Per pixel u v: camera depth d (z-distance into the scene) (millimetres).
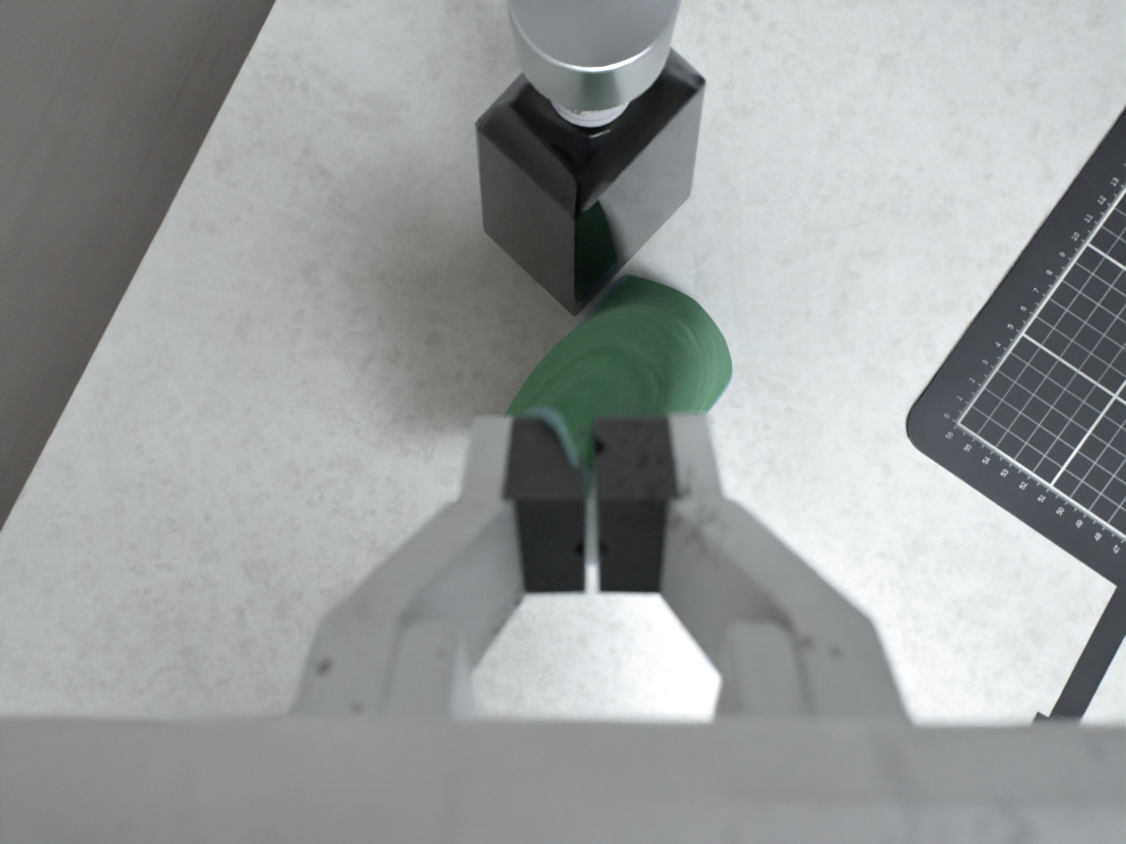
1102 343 331
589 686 341
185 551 348
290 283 347
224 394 348
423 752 51
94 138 475
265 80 348
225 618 347
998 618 335
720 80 341
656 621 340
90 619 349
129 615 349
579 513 83
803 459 338
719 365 289
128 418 349
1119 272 331
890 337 337
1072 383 332
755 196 340
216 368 348
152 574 348
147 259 349
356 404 346
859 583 337
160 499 348
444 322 344
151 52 486
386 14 346
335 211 347
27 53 406
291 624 346
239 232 348
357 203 346
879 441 337
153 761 51
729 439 339
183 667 347
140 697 348
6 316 474
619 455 87
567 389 103
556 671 341
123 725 54
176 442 348
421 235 345
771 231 339
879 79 338
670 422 91
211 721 55
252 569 347
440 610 75
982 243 336
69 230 490
